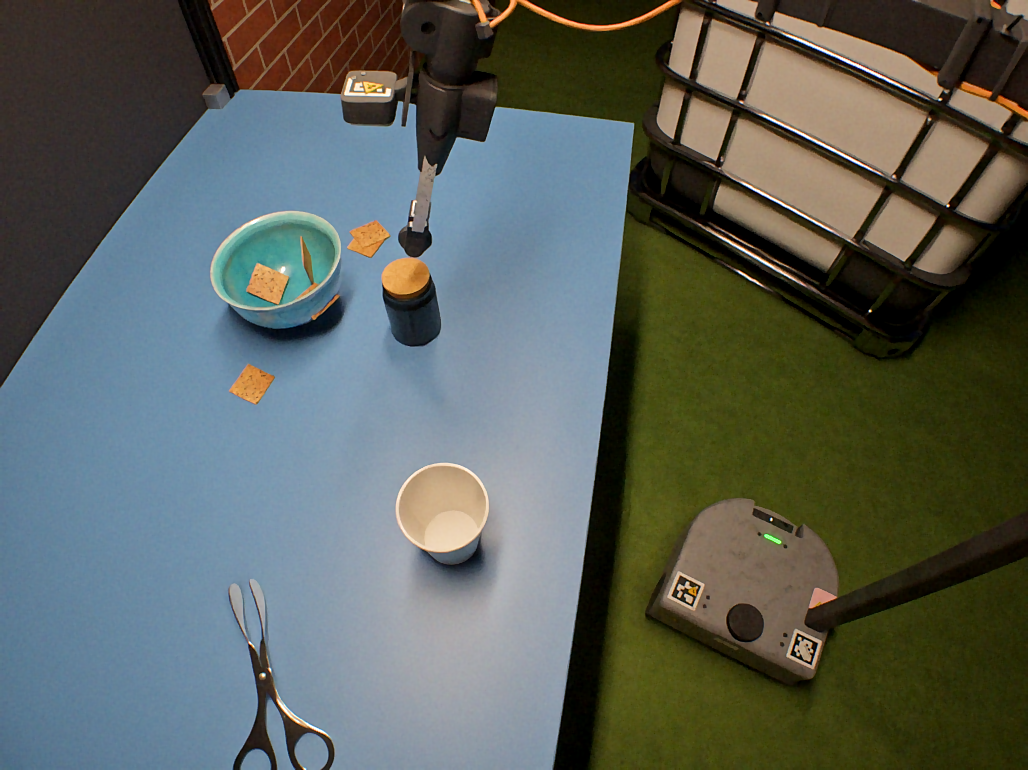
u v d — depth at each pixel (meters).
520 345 0.777
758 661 1.081
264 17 1.309
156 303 0.824
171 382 0.748
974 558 0.642
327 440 0.702
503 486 0.670
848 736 1.079
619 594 1.261
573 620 0.588
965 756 1.034
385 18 2.008
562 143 1.017
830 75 1.196
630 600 1.254
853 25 0.345
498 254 0.868
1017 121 0.966
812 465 1.423
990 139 1.039
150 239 0.900
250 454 0.691
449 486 0.600
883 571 1.269
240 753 0.508
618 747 1.091
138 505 0.653
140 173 0.962
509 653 0.570
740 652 1.091
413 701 0.545
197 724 0.526
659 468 1.425
